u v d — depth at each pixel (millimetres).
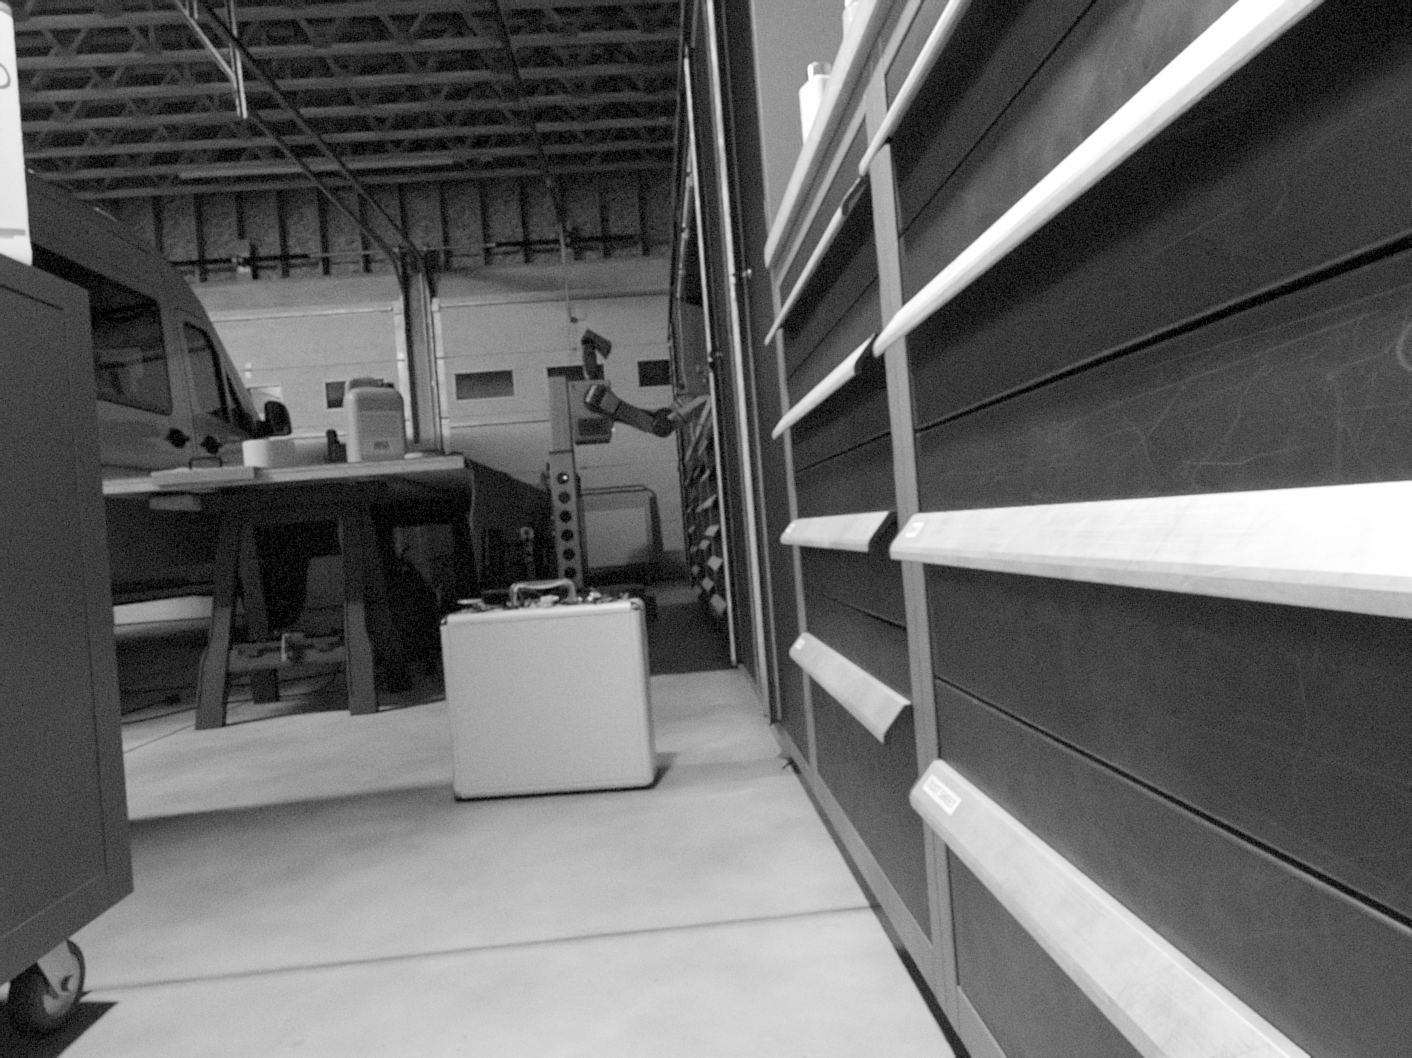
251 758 2367
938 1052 848
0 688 878
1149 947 421
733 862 1368
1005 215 520
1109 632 453
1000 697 610
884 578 902
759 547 1837
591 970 1062
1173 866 411
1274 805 338
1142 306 400
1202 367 361
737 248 1844
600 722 1782
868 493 941
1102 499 450
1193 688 384
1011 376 549
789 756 1958
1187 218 362
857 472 984
